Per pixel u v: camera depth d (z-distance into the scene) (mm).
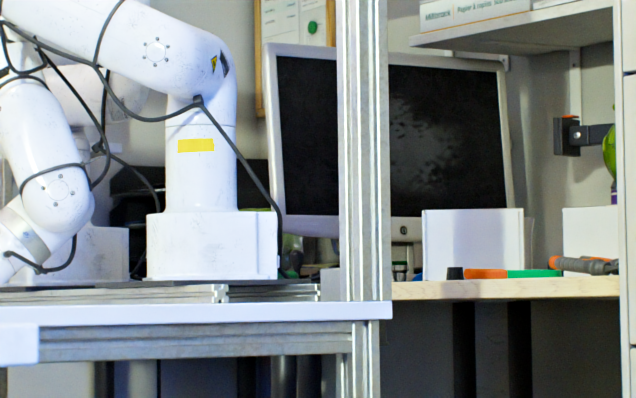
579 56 3238
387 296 1991
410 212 3050
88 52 2064
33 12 2078
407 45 3643
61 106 2175
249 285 2137
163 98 3944
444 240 2647
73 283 2366
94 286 2372
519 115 3367
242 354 1898
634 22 2148
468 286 2490
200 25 4006
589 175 3215
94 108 2385
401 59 3082
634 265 2138
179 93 2083
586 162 3222
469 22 3093
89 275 2400
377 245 1994
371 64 2008
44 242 2166
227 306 1880
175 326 1856
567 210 2633
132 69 2048
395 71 3075
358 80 1987
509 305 3224
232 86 2150
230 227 2095
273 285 2128
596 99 3206
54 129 2141
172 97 2151
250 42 4075
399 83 3076
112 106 2375
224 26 4040
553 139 3055
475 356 3347
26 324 1137
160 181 3899
